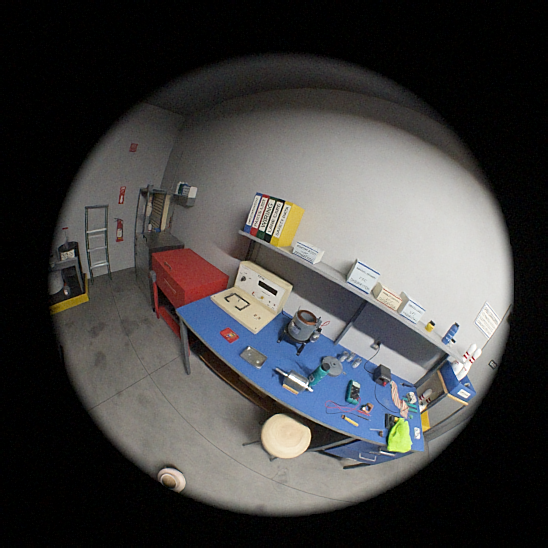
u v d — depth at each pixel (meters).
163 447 0.505
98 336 0.880
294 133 0.877
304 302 1.224
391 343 0.968
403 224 0.763
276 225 0.920
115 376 0.735
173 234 1.883
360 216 0.886
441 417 0.774
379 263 0.905
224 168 1.241
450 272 0.650
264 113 0.893
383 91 0.354
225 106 1.003
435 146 0.424
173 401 0.926
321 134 0.799
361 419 0.586
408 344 0.899
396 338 0.942
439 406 0.807
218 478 0.468
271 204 0.897
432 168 0.517
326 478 0.607
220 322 0.943
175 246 1.572
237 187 1.232
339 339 1.110
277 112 0.848
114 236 1.553
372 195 0.807
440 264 0.685
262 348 0.891
